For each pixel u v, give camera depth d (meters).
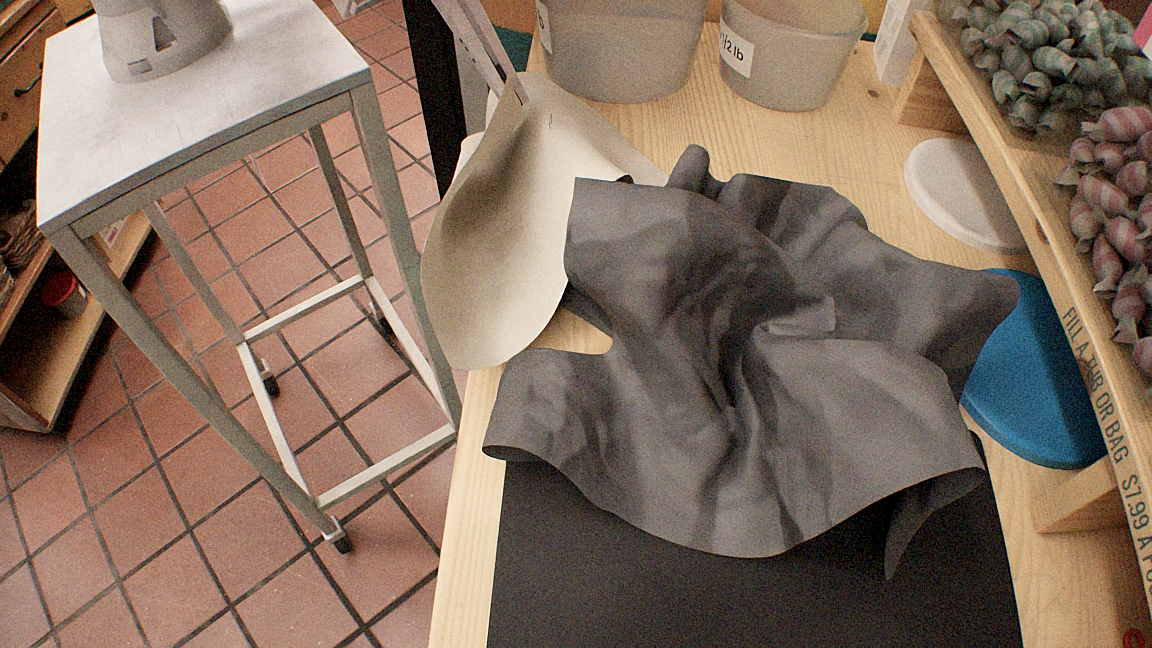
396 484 1.270
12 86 0.980
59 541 1.154
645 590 0.295
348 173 1.794
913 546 0.304
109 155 0.474
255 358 1.271
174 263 1.604
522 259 0.397
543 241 0.383
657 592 0.294
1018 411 0.345
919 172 0.463
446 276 0.381
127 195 0.470
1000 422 0.339
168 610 1.096
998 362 0.365
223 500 1.234
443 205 0.349
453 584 0.299
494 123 0.361
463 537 0.313
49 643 1.027
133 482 1.245
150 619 1.082
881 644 0.276
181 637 1.068
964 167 0.472
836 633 0.281
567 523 0.313
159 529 1.189
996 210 0.444
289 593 1.133
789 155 0.480
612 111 0.506
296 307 1.266
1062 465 0.326
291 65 0.538
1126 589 0.285
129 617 1.079
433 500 1.251
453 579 0.301
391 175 0.638
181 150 0.475
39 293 1.425
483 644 0.284
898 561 0.300
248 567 1.157
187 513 1.213
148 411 1.346
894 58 0.525
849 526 0.311
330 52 0.548
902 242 0.431
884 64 0.539
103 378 1.394
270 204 1.726
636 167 0.448
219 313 1.129
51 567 1.119
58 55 0.597
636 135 0.489
